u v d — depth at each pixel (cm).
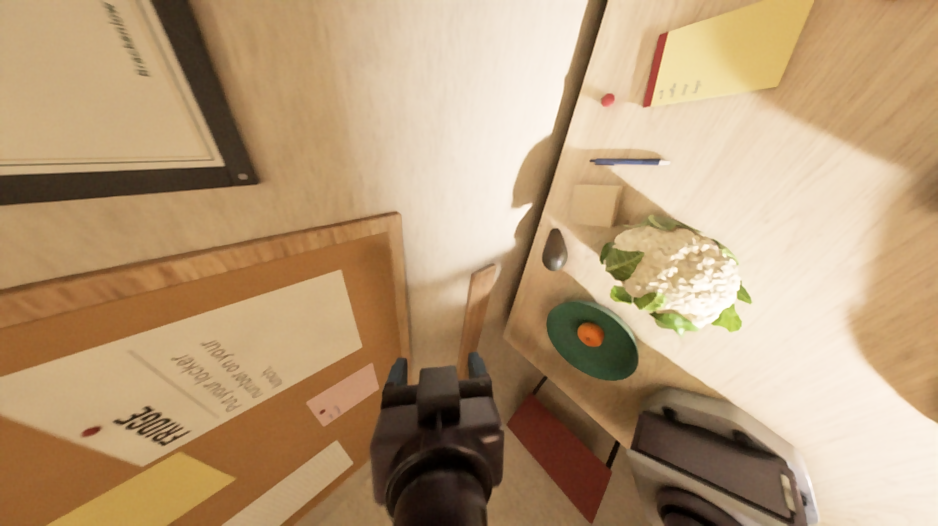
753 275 32.6
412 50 23.9
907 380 25.1
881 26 21.0
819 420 31.2
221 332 22.5
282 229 23.4
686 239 31.0
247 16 15.5
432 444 12.4
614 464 83.9
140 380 19.6
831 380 29.5
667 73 33.1
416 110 27.4
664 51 32.6
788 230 29.0
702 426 39.5
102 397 18.3
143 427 21.4
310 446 41.7
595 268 51.5
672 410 42.6
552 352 69.4
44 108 11.8
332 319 31.6
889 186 22.9
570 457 79.9
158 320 18.7
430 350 60.4
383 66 22.8
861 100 22.8
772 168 28.6
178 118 15.2
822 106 24.6
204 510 31.3
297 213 23.7
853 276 26.1
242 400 27.5
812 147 25.9
